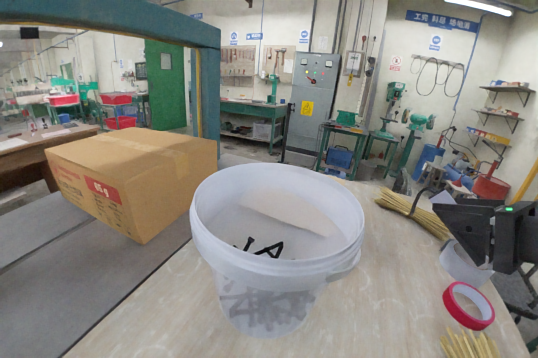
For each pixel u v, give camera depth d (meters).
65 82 3.866
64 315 0.236
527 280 0.763
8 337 0.179
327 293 0.319
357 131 2.142
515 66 1.644
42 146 1.032
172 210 0.465
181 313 0.265
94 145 0.479
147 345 0.216
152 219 0.406
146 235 0.397
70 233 0.395
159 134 0.609
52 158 0.421
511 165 1.648
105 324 0.227
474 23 1.894
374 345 0.239
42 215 0.422
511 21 1.634
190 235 0.444
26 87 3.813
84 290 0.280
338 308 0.293
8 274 0.262
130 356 0.200
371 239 0.453
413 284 0.336
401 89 2.349
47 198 0.490
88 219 0.443
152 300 0.275
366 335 0.253
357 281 0.343
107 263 0.339
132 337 0.221
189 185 0.509
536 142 1.341
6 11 0.166
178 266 0.341
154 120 3.923
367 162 2.779
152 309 0.262
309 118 3.172
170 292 0.292
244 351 0.229
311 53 2.741
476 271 0.308
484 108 2.040
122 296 0.287
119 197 0.344
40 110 5.080
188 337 0.236
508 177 1.667
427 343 0.235
